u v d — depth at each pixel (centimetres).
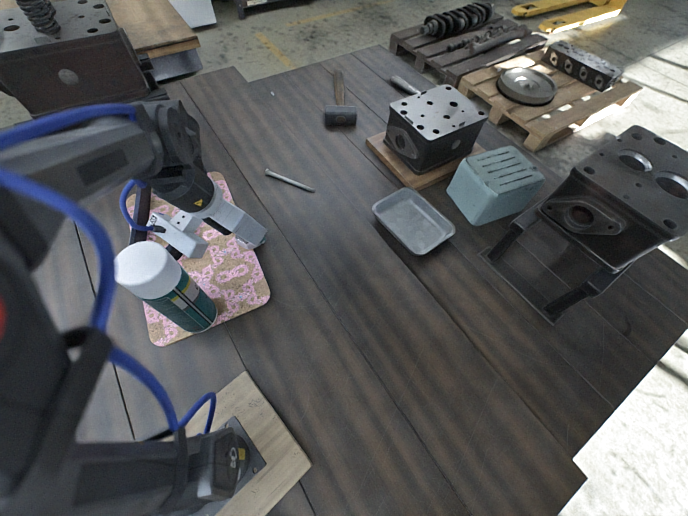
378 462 41.7
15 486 9.5
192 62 104.7
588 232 46.9
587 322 60.3
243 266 56.0
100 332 13.3
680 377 134.4
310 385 46.4
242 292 53.3
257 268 55.9
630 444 120.0
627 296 63.7
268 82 98.7
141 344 48.4
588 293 49.8
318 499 39.4
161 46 95.8
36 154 15.0
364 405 45.3
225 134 75.5
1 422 9.3
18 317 10.4
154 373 46.3
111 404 43.9
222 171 68.9
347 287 55.3
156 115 28.3
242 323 50.9
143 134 25.5
